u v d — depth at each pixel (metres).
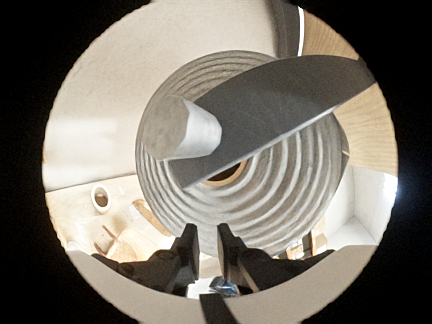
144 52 0.078
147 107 0.134
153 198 0.141
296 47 0.101
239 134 0.053
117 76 0.084
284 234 0.090
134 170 0.499
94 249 0.104
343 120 0.136
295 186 0.087
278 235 0.093
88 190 0.219
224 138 0.056
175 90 0.118
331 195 0.072
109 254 0.117
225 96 0.053
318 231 1.007
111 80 0.080
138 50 0.066
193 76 0.108
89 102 0.070
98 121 0.129
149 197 0.145
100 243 0.156
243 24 0.073
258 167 0.098
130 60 0.074
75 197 0.131
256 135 0.051
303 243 1.445
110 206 0.279
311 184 0.080
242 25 0.077
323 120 0.069
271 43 0.131
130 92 0.142
